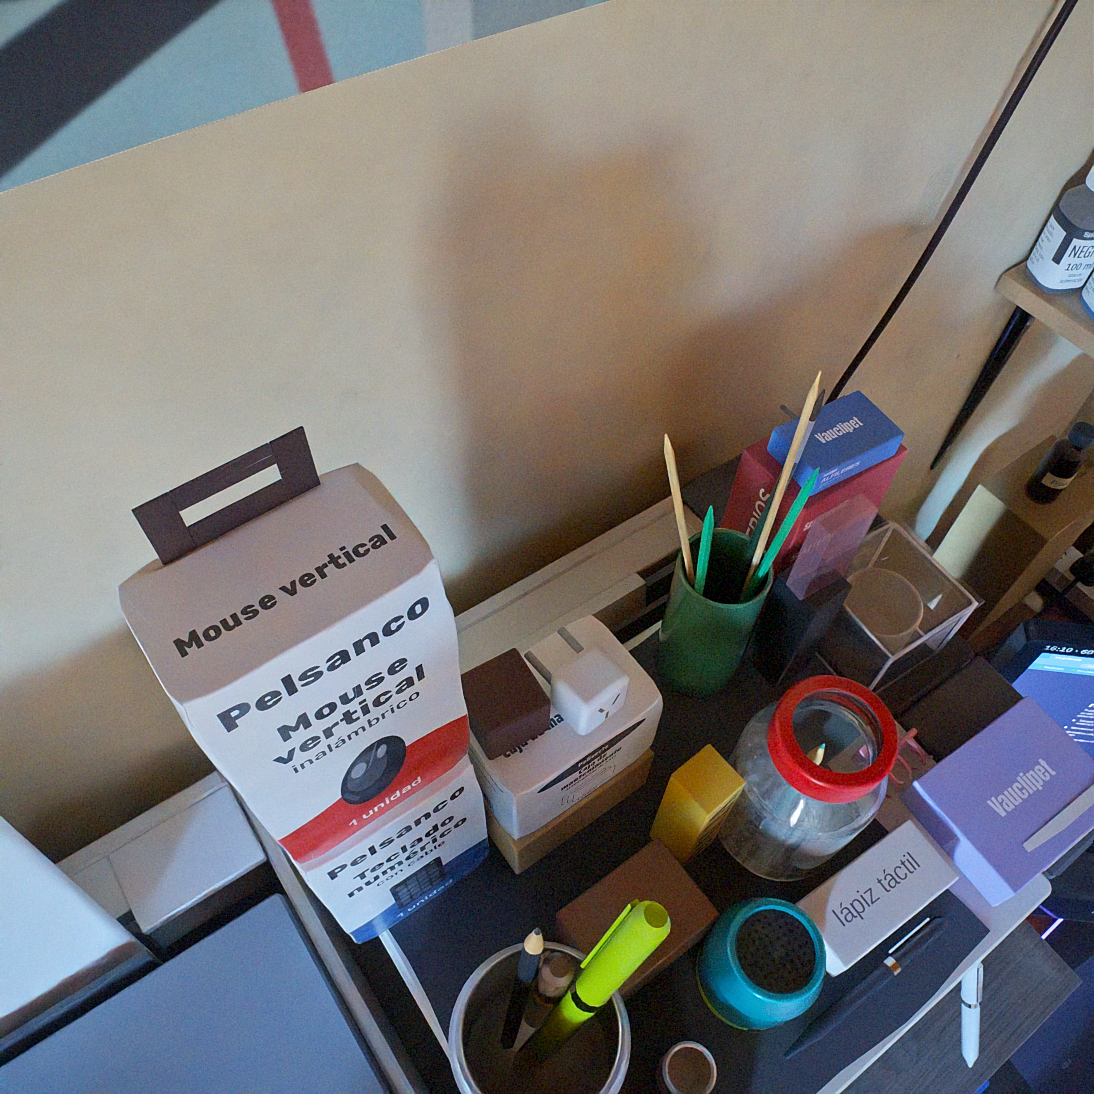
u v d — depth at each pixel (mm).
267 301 346
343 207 336
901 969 419
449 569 567
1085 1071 913
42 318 296
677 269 486
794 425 446
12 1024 434
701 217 467
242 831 487
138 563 403
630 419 568
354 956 591
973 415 999
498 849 455
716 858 454
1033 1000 580
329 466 434
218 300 332
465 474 505
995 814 445
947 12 464
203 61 238
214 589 232
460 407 461
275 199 317
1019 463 1087
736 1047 404
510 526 574
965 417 957
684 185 441
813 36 419
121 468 360
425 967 422
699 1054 377
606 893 395
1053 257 713
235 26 237
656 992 417
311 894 529
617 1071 301
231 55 242
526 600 549
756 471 457
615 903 393
